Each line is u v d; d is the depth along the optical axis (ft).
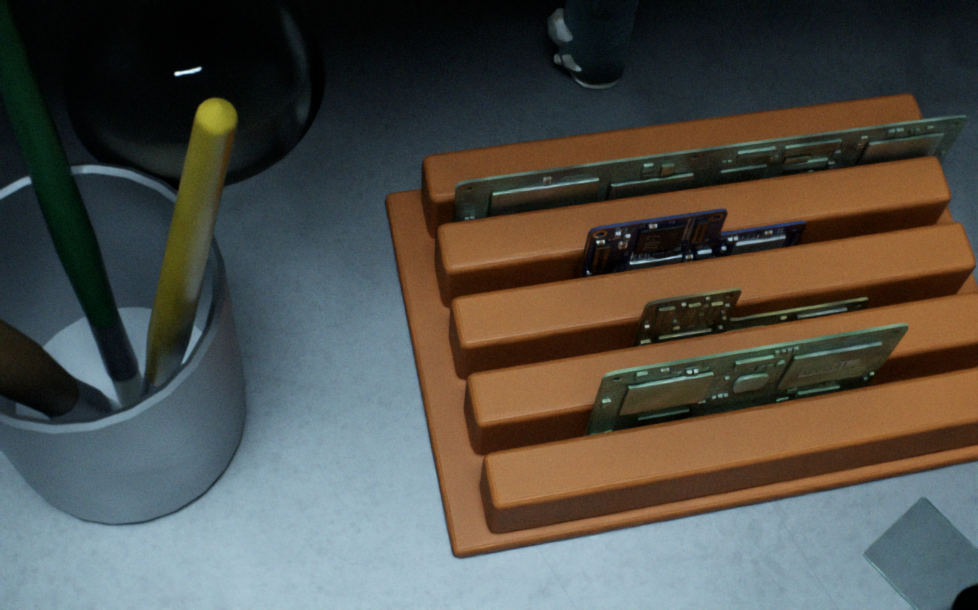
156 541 1.266
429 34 1.537
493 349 1.292
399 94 1.499
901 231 1.379
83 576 1.244
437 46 1.531
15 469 1.279
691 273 1.332
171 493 1.230
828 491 1.358
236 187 1.431
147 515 1.252
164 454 1.152
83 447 1.079
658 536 1.320
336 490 1.305
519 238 1.328
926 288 1.391
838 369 1.263
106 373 1.312
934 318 1.339
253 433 1.320
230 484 1.297
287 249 1.407
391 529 1.295
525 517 1.252
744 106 1.541
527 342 1.295
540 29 1.556
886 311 1.337
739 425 1.270
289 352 1.360
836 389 1.313
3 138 1.426
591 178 1.337
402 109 1.492
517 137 1.492
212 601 1.248
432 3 1.555
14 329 1.059
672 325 1.293
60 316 1.307
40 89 1.057
